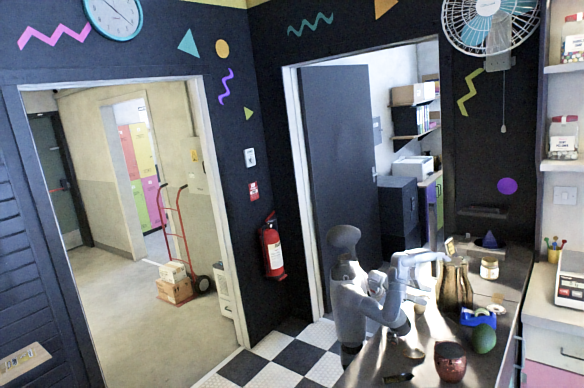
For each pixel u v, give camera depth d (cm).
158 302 371.2
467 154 194.0
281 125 267.1
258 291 285.9
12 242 156.9
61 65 170.0
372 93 393.9
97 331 333.2
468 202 199.8
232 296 275.0
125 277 441.7
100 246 555.1
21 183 160.1
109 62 187.3
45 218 167.0
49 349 170.3
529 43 164.8
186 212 379.6
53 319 171.2
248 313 276.3
